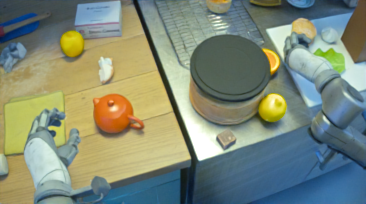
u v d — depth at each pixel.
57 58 1.000
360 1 0.894
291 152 1.114
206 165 0.957
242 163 1.039
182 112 0.923
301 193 1.746
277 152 1.067
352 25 0.960
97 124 0.861
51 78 0.966
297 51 0.871
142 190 1.034
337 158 1.400
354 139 0.820
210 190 1.148
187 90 0.955
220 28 1.064
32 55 1.005
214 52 0.868
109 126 0.848
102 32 1.019
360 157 0.846
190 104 0.934
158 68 1.082
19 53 0.967
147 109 0.925
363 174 1.794
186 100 0.940
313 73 0.856
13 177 0.822
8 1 1.053
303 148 1.126
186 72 0.983
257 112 0.927
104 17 0.998
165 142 0.881
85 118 0.908
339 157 1.400
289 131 0.903
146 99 0.939
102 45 1.028
